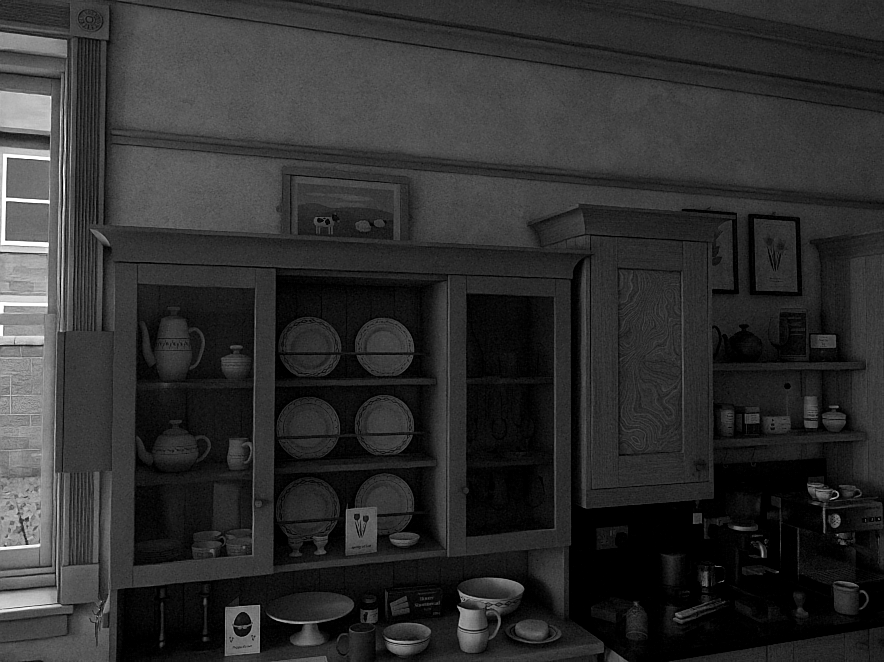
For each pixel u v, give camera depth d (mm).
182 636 2428
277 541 2536
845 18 3005
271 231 2574
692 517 3093
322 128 2643
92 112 2380
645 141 3092
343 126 2668
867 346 3146
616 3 2853
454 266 2446
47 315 2533
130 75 2437
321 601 2465
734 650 2398
